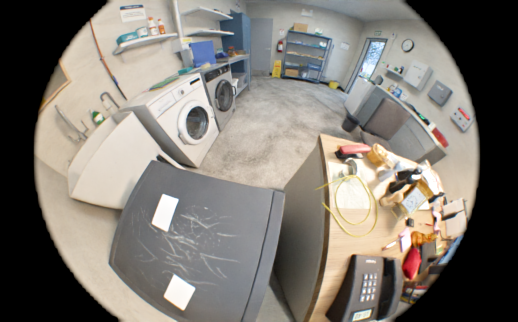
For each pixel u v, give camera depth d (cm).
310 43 214.2
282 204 22.2
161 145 84.5
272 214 20.9
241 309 8.4
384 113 64.7
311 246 25.5
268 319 10.1
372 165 32.2
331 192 27.1
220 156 122.9
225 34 121.7
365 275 9.8
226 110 135.0
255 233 18.7
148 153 53.1
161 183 24.1
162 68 77.9
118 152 33.2
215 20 99.5
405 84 73.3
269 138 140.3
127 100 57.4
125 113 38.5
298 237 36.7
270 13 155.3
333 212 23.8
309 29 176.2
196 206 21.4
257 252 16.4
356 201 24.8
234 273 13.7
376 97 114.1
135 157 44.1
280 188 101.3
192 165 109.7
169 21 45.8
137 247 13.2
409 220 15.8
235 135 143.4
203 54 88.2
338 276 13.4
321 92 257.9
